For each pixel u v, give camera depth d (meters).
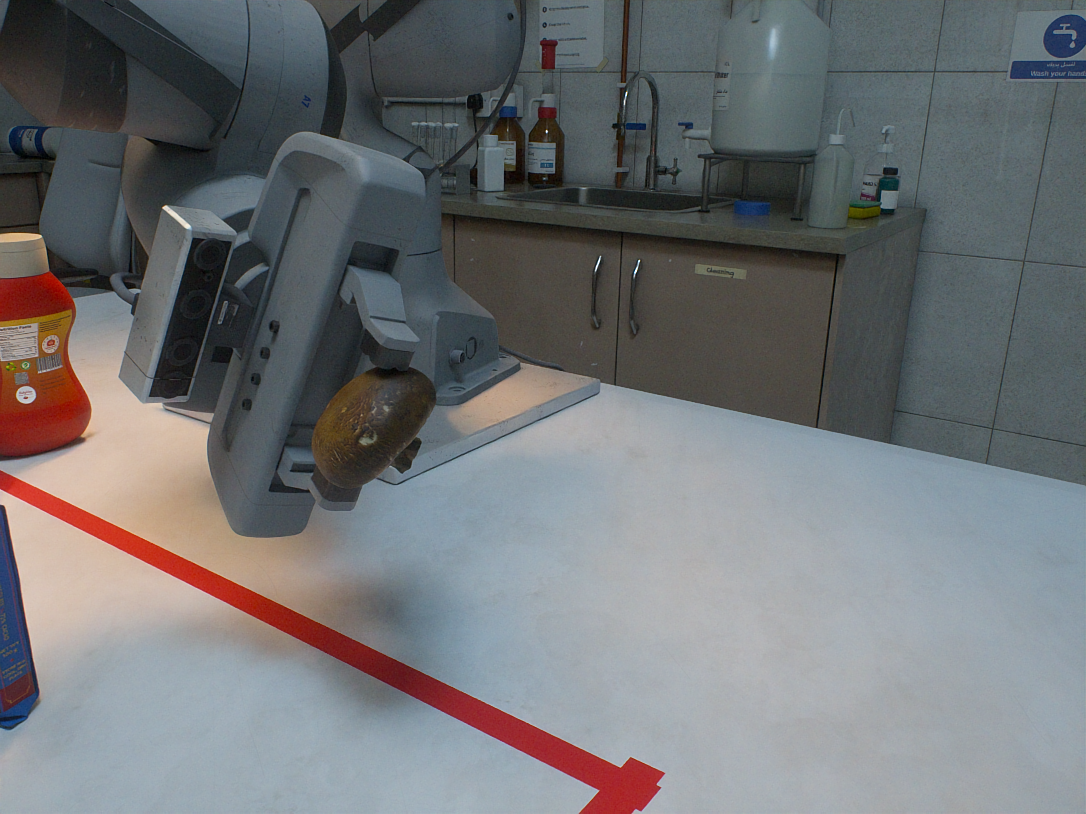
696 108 2.395
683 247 1.844
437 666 0.499
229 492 0.464
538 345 2.108
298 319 0.418
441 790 0.410
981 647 0.527
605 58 2.501
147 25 0.449
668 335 1.913
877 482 0.756
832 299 1.711
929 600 0.576
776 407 1.819
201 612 0.547
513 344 2.148
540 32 2.592
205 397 0.517
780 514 0.693
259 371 0.447
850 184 2.228
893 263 1.986
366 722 0.453
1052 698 0.482
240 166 0.513
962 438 2.232
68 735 0.440
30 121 3.582
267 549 0.624
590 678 0.491
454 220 2.159
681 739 0.446
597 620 0.547
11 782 0.409
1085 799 0.412
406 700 0.470
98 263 2.597
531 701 0.472
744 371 1.838
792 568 0.613
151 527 0.653
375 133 0.821
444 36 0.779
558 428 0.867
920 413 2.273
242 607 0.553
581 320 2.025
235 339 0.439
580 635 0.531
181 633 0.525
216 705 0.464
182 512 0.677
